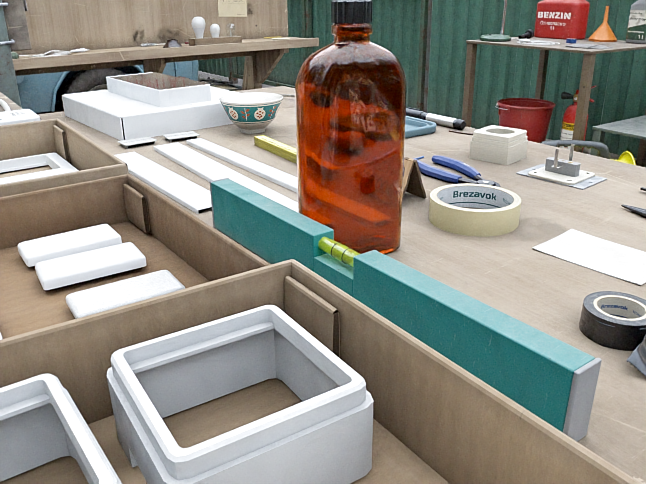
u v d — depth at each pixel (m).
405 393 0.202
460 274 0.503
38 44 2.408
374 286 0.410
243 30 2.893
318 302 0.230
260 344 0.235
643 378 0.366
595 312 0.403
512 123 2.979
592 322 0.403
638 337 0.390
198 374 0.224
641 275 0.495
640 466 0.298
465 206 0.654
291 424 0.171
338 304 0.225
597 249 0.545
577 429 0.310
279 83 6.104
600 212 0.637
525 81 3.716
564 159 0.833
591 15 3.267
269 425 0.167
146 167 0.797
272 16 2.956
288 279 0.247
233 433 0.163
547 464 0.155
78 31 2.478
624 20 3.108
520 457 0.163
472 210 0.573
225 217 0.579
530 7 3.556
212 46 2.548
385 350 0.206
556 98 3.560
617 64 3.195
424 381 0.191
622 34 3.134
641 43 2.758
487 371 0.341
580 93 2.535
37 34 2.394
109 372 0.202
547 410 0.312
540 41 2.856
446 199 0.643
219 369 0.228
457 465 0.187
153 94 1.022
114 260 0.332
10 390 0.182
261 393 0.237
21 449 0.193
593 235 0.578
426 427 0.196
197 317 0.233
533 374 0.314
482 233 0.577
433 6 4.162
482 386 0.171
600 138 2.512
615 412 0.337
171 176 0.757
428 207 0.656
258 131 1.001
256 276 0.243
